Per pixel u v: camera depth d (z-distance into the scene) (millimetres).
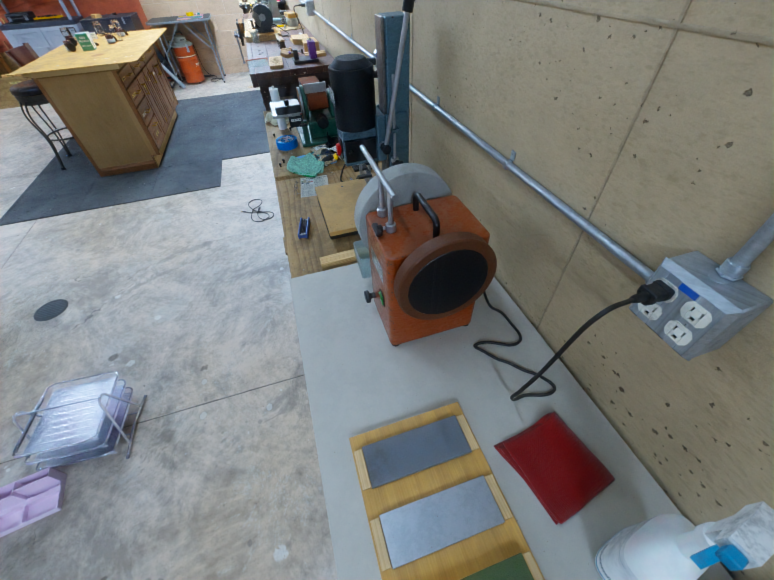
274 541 1270
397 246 648
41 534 1313
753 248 389
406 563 529
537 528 570
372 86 1019
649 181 503
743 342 438
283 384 1725
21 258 2537
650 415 604
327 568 1209
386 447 651
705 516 549
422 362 802
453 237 589
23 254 2570
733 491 497
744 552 321
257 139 3925
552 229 728
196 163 3540
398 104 1080
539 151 708
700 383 504
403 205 749
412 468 623
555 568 533
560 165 662
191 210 2918
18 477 1461
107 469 1471
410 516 572
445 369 786
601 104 547
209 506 1358
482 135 895
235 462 1471
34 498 1379
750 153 386
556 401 723
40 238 2710
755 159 383
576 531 565
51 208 3012
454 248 591
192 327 2009
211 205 2963
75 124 3069
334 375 786
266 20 2925
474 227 681
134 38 3659
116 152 3311
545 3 601
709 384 492
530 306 877
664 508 583
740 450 474
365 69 966
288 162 1613
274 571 1209
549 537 561
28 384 1780
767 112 364
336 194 1358
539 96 670
